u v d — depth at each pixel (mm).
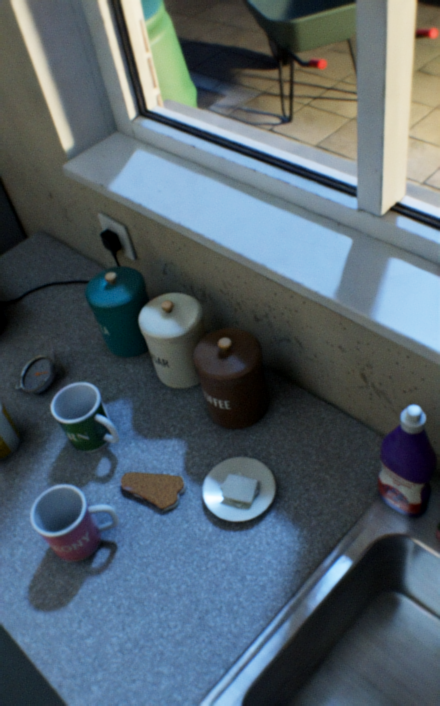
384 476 945
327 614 937
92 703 857
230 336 1067
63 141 1243
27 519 1059
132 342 1240
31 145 1348
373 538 955
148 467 1095
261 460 1073
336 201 1005
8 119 1348
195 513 1025
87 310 1377
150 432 1142
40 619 944
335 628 991
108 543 1011
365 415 1086
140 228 1236
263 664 859
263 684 869
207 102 3808
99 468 1107
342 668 1002
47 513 995
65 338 1330
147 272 1336
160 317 1118
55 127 1222
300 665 945
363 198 964
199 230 1061
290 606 904
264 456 1078
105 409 1117
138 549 997
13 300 1423
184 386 1192
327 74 3828
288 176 1067
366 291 916
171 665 877
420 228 936
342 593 946
